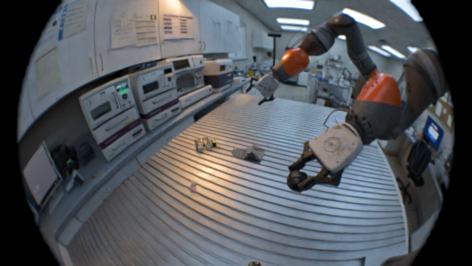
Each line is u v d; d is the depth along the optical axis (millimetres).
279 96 4224
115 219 294
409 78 96
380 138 208
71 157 401
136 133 670
